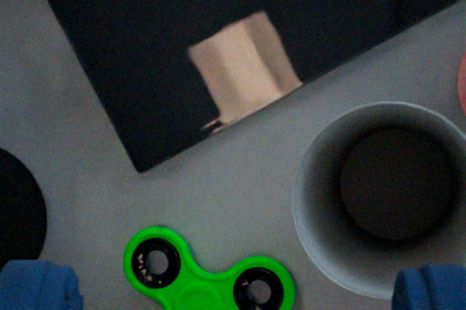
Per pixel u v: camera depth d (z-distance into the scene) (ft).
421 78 1.813
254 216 1.861
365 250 1.738
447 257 1.623
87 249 1.902
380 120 1.689
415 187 1.810
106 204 1.894
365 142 1.817
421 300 0.653
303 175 1.597
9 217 1.731
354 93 1.829
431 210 1.809
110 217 1.894
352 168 1.822
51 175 1.904
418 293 0.658
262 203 1.858
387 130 1.811
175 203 1.878
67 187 1.901
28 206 1.822
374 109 1.570
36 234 1.855
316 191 1.683
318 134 1.569
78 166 1.897
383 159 1.815
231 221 1.867
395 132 1.810
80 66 1.887
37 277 0.668
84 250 1.903
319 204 1.695
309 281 1.854
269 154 1.852
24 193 1.822
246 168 1.859
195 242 1.877
